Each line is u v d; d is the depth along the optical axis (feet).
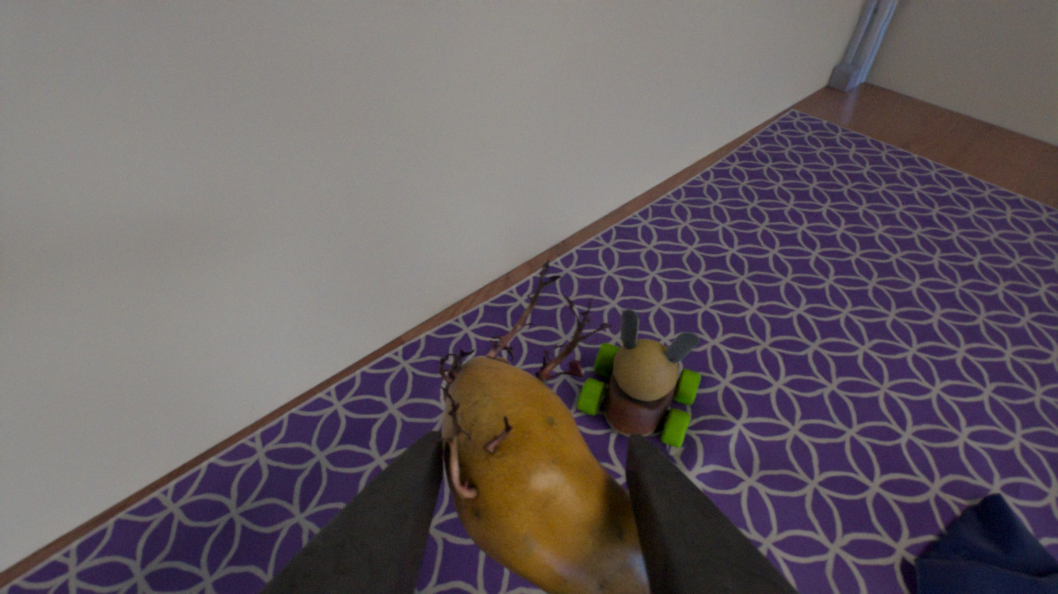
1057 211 2.339
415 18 1.230
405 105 1.332
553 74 1.628
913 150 2.714
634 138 2.116
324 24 1.099
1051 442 1.501
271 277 1.324
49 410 1.114
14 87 0.822
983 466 1.447
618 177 2.185
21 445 1.109
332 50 1.138
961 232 2.214
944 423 1.546
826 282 1.980
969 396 1.615
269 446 1.472
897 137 2.812
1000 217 2.296
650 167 2.320
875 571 1.251
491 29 1.389
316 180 1.272
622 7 1.681
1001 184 2.496
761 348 1.747
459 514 0.582
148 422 1.293
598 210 2.211
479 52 1.401
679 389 1.529
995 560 1.222
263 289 1.326
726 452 1.464
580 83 1.733
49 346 1.051
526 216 1.902
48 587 1.199
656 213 2.279
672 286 1.955
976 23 2.801
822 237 2.175
